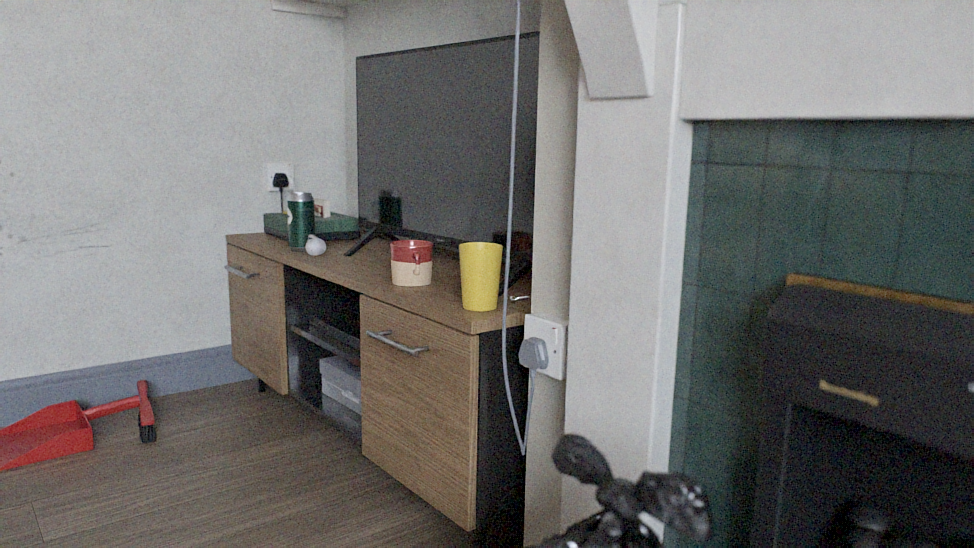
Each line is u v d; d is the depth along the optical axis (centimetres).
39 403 193.8
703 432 90.3
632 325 92.6
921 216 67.9
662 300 88.8
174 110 203.9
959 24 61.3
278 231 200.6
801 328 71.2
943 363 61.4
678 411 93.0
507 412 124.8
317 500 154.4
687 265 89.5
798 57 72.6
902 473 82.9
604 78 89.7
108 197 197.2
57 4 182.8
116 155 196.7
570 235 107.6
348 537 140.5
